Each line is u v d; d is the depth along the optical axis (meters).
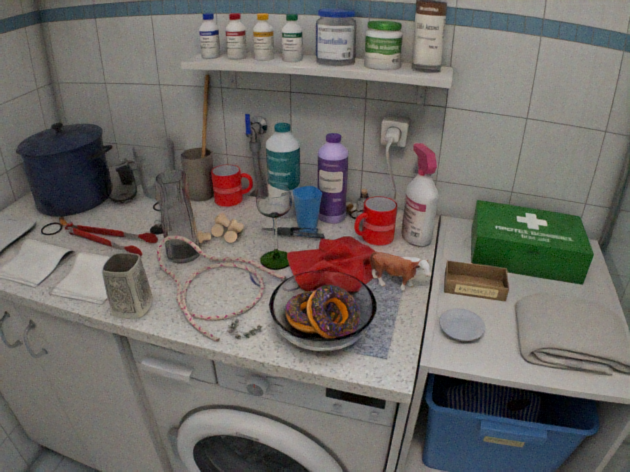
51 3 1.264
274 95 1.239
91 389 1.141
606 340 0.796
